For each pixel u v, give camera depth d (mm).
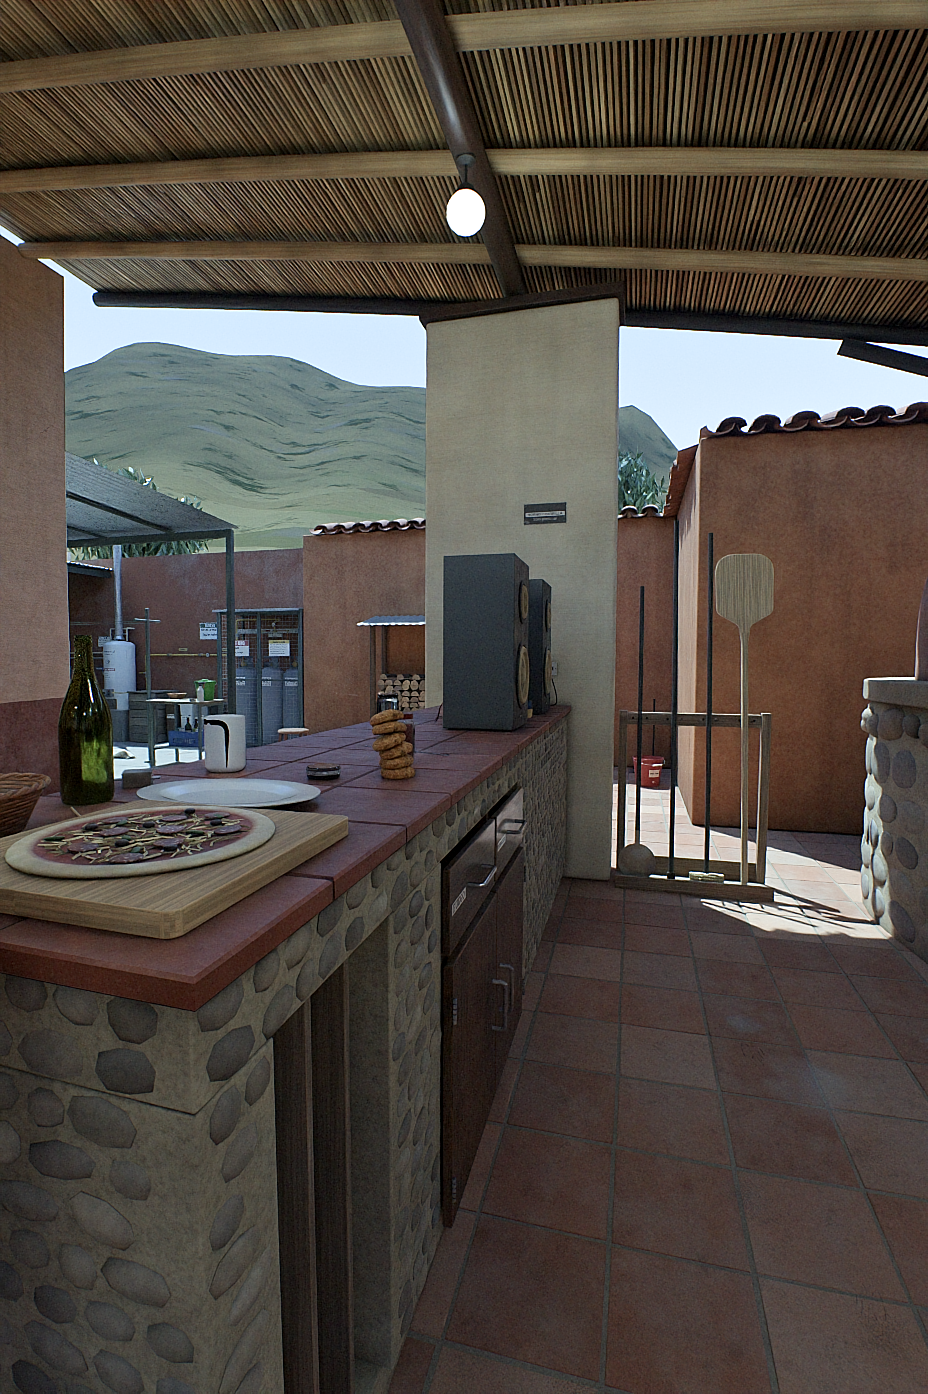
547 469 3393
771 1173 1453
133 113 2762
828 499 4273
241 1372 555
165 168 3018
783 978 2373
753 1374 1019
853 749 4316
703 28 1845
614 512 3317
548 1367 1038
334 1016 828
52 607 4422
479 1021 1404
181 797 1064
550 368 3360
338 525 7893
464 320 3468
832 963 2489
